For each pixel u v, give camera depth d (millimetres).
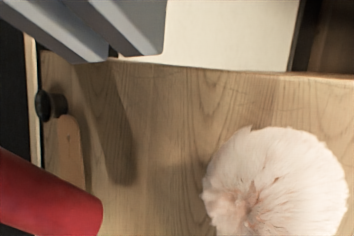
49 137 548
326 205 257
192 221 407
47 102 511
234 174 266
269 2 891
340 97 289
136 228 468
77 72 478
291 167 253
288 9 954
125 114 439
